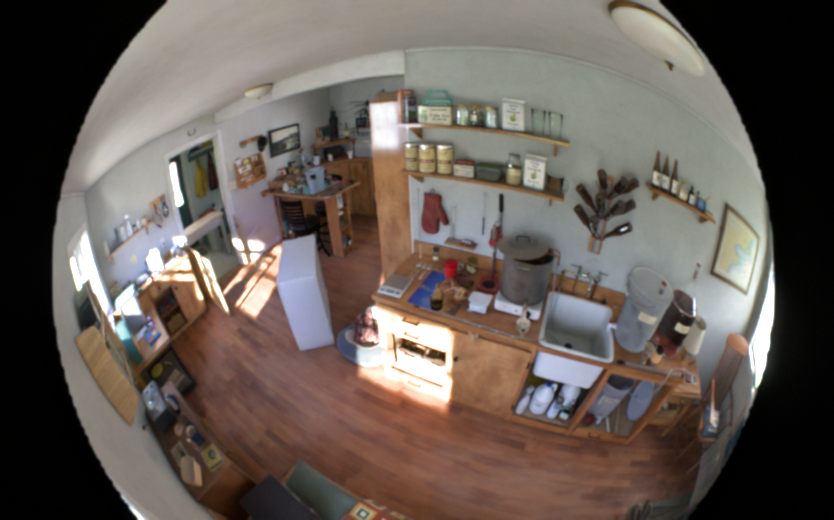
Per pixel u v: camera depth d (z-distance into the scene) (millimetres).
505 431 1927
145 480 360
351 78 1788
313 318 2541
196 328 2877
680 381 1045
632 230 1428
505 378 1757
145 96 498
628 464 1364
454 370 1945
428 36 1149
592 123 1262
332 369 2506
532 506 1358
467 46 1347
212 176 4535
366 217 5152
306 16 588
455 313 1761
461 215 2022
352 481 1640
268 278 3728
